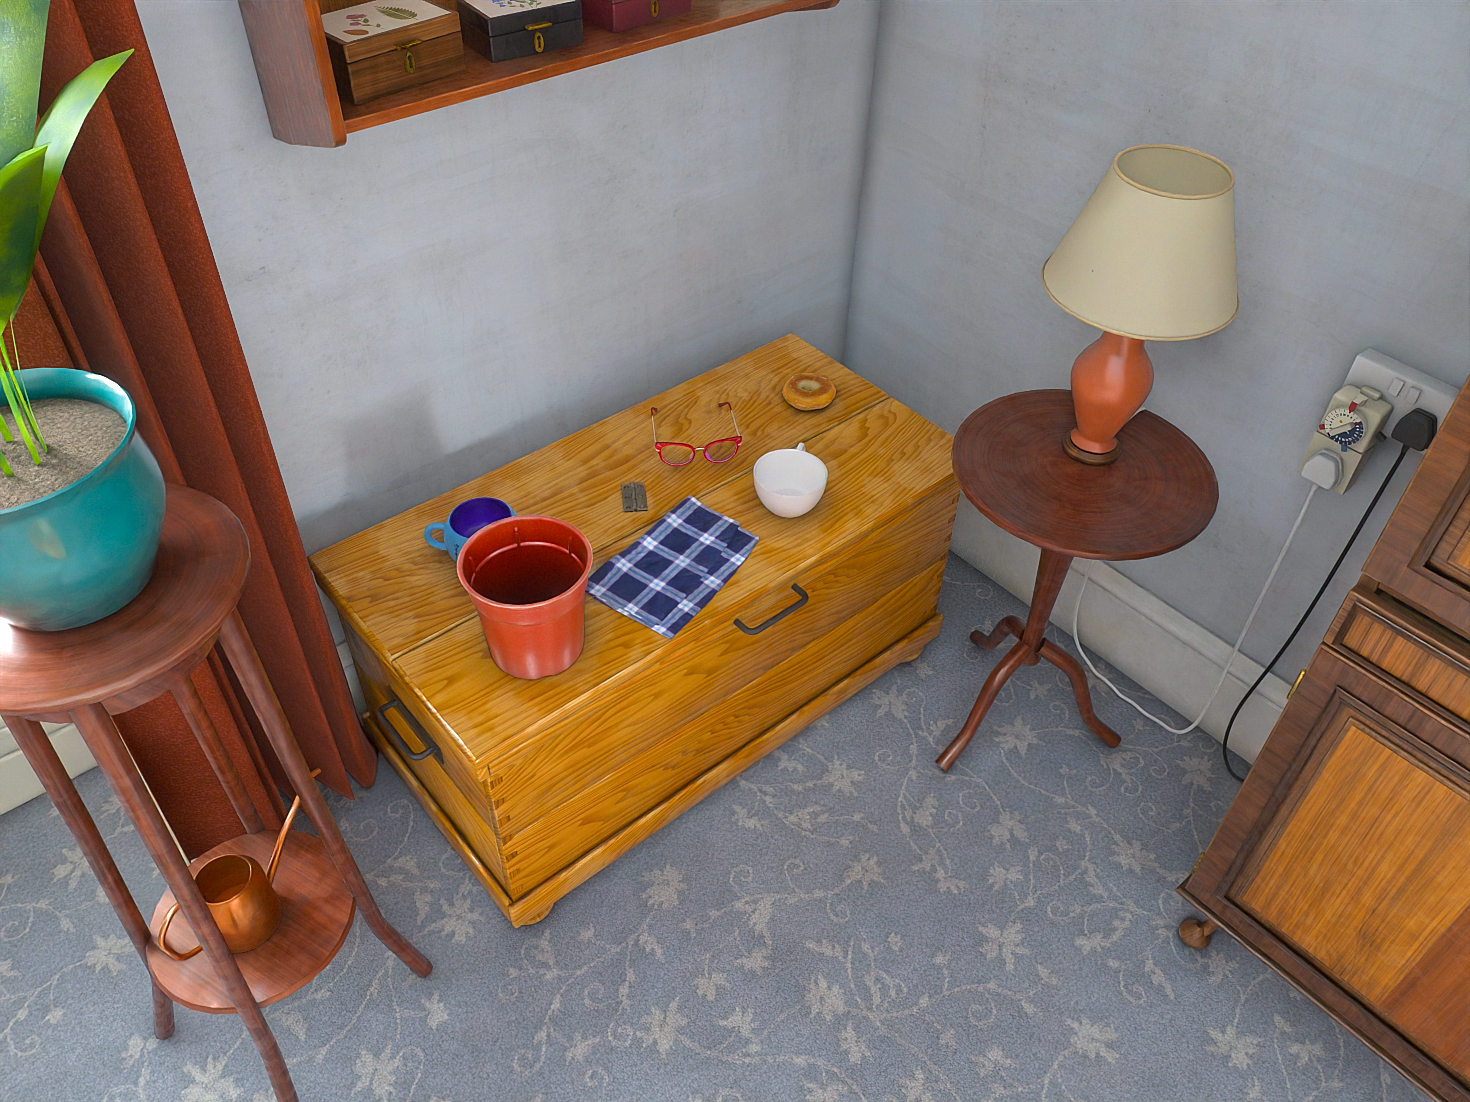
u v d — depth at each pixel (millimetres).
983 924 1768
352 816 1880
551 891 1693
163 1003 1538
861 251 2224
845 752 1998
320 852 1542
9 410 1013
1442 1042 1382
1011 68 1782
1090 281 1435
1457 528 1097
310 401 1614
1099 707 2086
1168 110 1614
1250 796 1453
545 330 1828
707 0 1541
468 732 1415
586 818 1669
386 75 1272
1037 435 1717
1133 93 1644
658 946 1728
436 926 1743
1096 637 2160
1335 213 1499
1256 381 1694
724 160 1884
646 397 2071
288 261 1480
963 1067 1609
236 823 1744
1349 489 1655
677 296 1983
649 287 1928
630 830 1753
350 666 1919
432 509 1712
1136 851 1869
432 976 1686
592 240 1792
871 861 1843
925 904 1790
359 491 1757
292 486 1671
